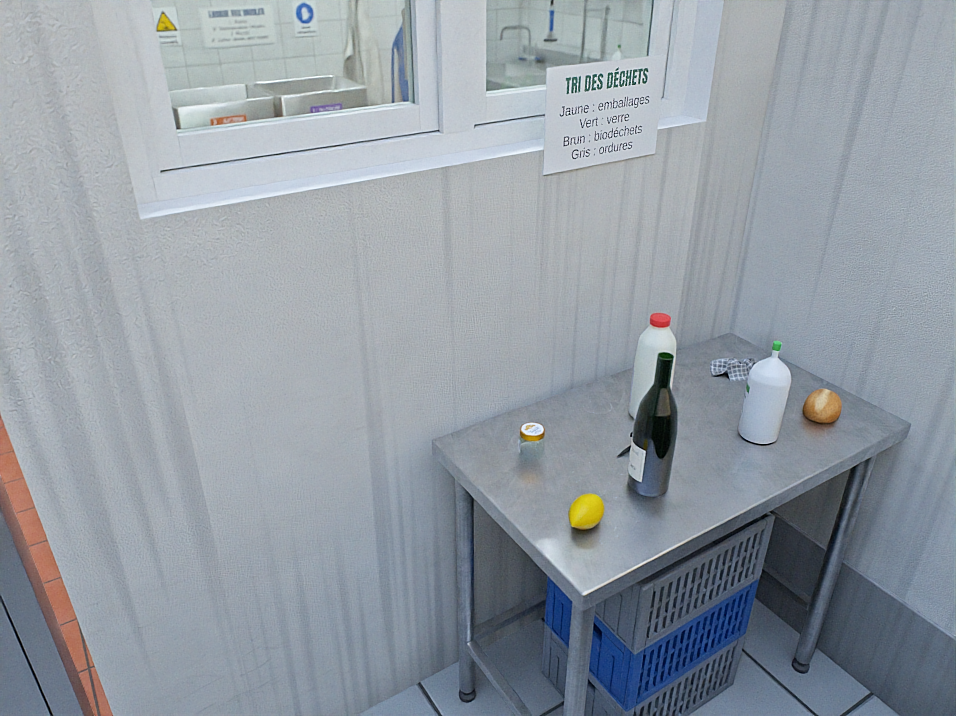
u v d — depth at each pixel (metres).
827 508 1.946
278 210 1.251
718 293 1.985
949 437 1.622
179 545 1.422
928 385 1.630
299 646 1.705
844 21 1.576
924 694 1.835
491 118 1.497
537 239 1.576
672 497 1.421
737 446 1.559
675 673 1.759
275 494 1.491
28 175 1.041
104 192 1.100
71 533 1.296
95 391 1.215
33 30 0.977
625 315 1.825
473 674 1.909
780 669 2.032
